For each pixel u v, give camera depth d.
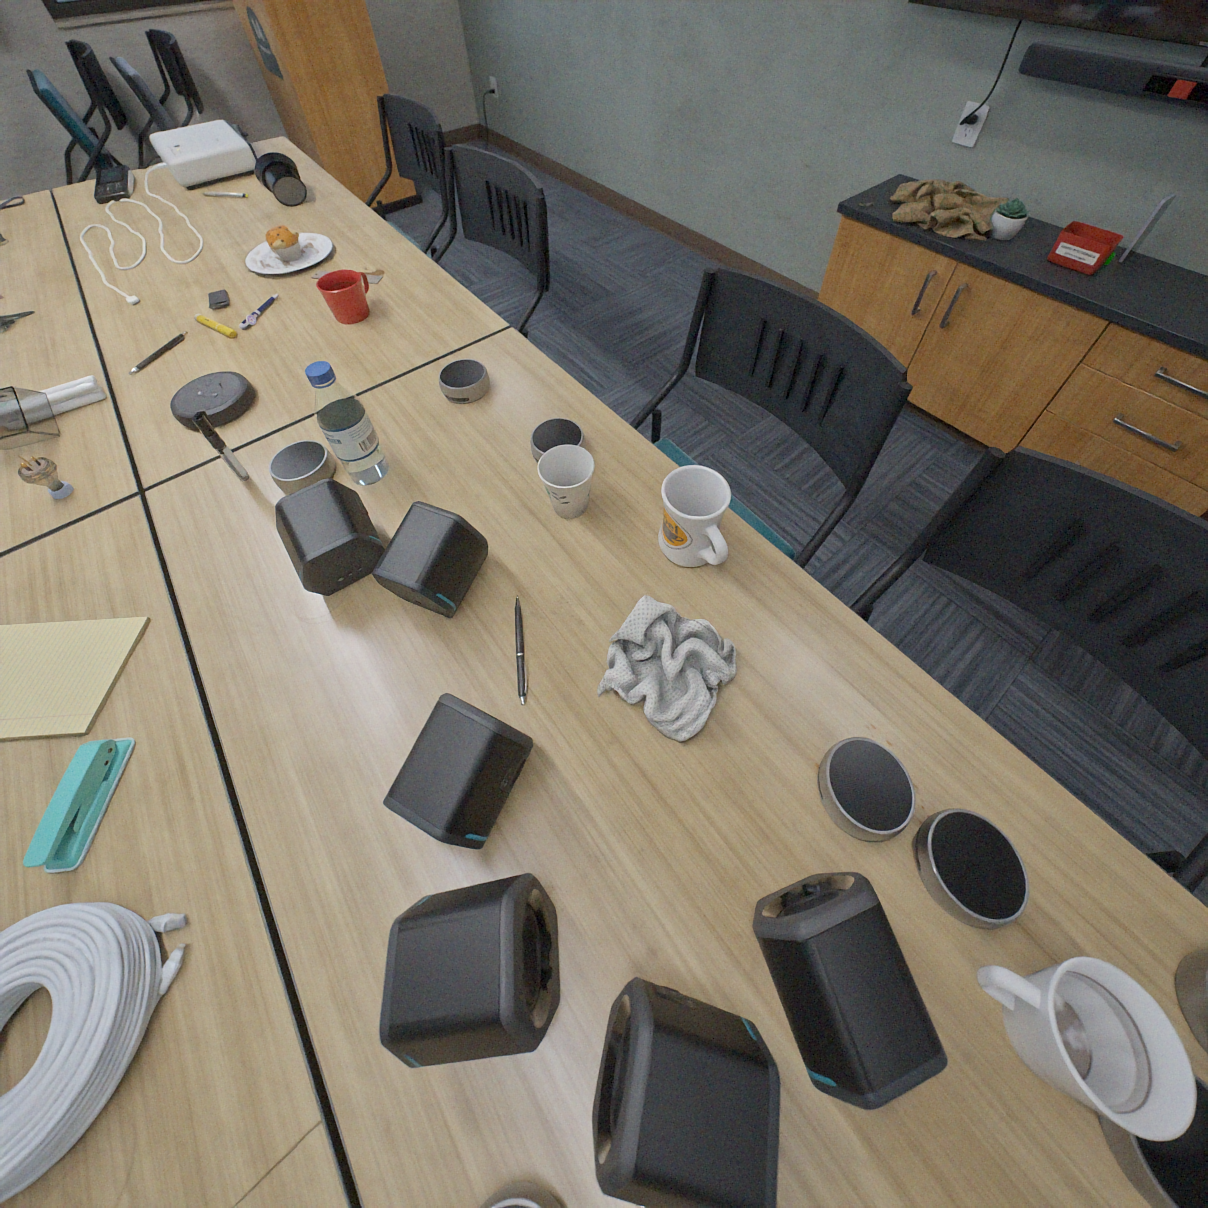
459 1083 0.455
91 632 0.716
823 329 0.995
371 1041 0.472
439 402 1.017
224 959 0.508
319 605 0.745
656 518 0.836
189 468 0.915
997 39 1.557
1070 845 0.558
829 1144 0.431
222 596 0.756
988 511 0.825
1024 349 1.568
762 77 2.149
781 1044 0.468
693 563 0.765
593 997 0.488
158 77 2.818
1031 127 1.590
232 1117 0.444
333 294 1.124
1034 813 0.577
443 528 0.677
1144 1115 0.391
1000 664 1.412
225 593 0.759
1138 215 1.502
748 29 2.102
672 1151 0.353
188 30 2.793
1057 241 1.466
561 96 3.128
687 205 2.771
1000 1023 0.474
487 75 3.602
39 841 0.535
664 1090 0.369
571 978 0.496
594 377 2.197
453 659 0.694
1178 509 0.678
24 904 0.536
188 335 1.168
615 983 0.494
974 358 1.688
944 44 1.656
